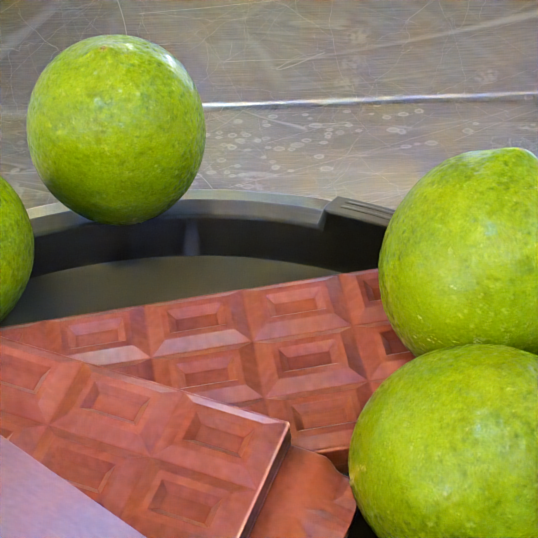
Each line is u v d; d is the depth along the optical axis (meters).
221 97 1.171
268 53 1.150
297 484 0.346
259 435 0.345
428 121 1.145
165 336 0.386
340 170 1.087
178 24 1.135
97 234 0.450
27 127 0.428
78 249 0.451
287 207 0.452
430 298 0.342
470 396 0.314
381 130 1.135
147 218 0.436
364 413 0.333
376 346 0.379
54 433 0.348
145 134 0.413
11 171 1.101
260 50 1.149
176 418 0.351
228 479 0.340
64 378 0.359
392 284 0.351
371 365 0.376
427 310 0.344
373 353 0.378
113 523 0.317
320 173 1.084
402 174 1.079
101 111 0.409
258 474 0.340
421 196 0.348
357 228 0.437
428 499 0.313
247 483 0.339
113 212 0.427
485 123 1.139
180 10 1.129
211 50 1.148
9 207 0.390
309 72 1.160
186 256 0.456
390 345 0.382
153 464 0.342
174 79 0.420
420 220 0.344
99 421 0.349
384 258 0.356
